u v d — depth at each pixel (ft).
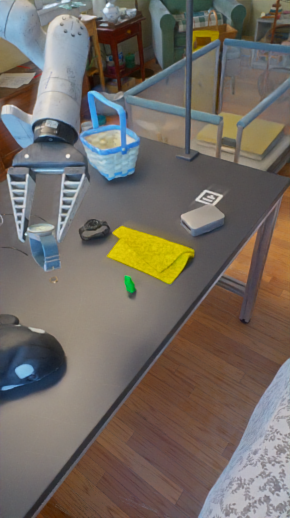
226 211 3.385
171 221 3.345
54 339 2.368
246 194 3.540
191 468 4.188
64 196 1.776
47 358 2.256
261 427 2.375
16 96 8.540
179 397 4.770
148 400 4.774
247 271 6.181
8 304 2.810
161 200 3.577
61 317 2.686
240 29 11.121
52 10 9.953
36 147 1.818
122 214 3.471
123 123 3.383
